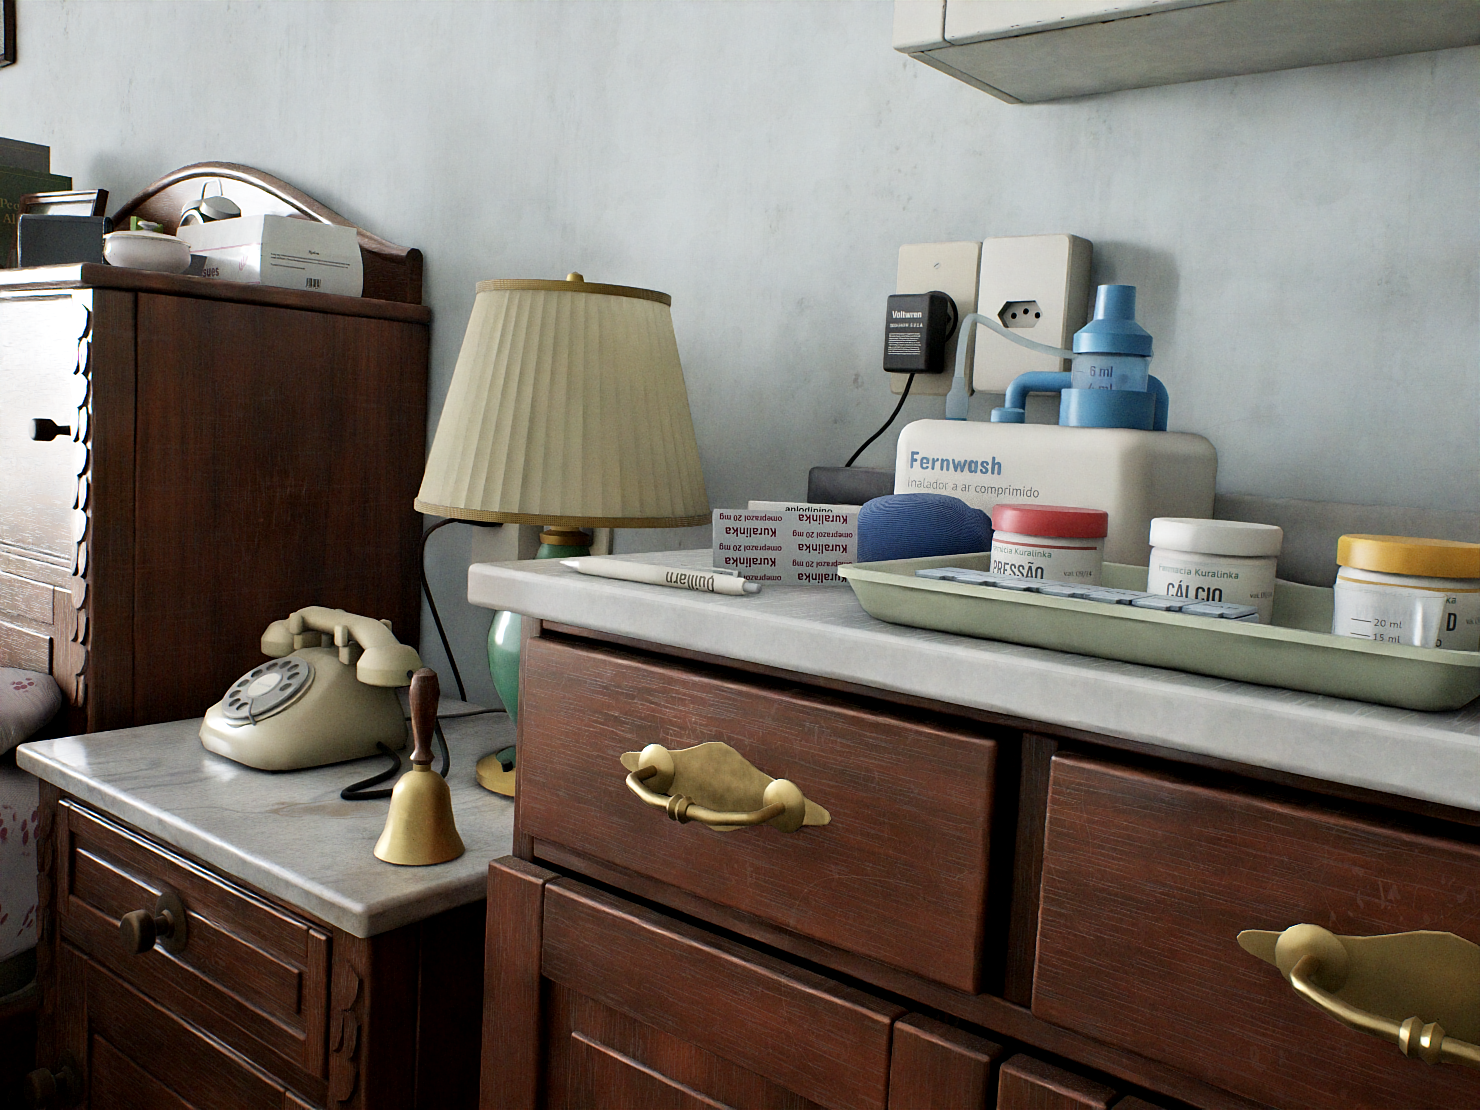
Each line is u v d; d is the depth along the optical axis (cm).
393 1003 83.5
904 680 56.4
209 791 101.1
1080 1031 53.3
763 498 114.5
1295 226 85.1
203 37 172.0
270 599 131.5
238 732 108.9
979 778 55.8
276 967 88.4
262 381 128.3
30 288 122.4
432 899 83.5
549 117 130.1
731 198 115.5
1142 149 91.4
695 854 66.6
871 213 106.1
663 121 120.3
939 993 59.4
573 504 95.5
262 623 131.0
